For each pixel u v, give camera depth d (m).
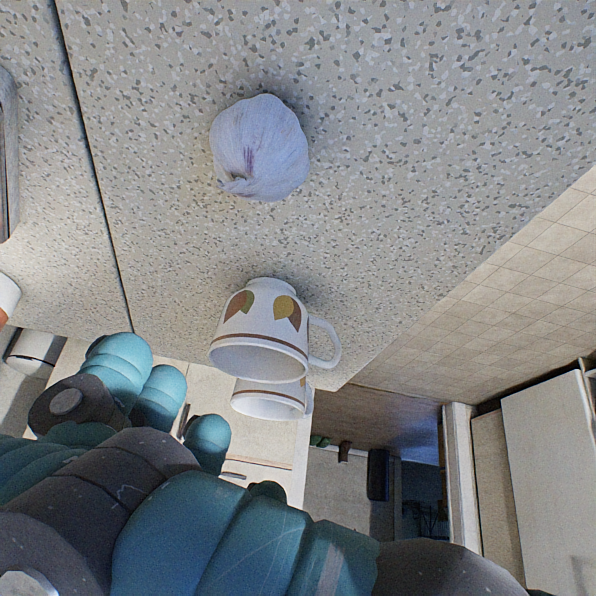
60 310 0.436
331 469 4.179
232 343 0.284
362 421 3.372
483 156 0.209
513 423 2.234
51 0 0.172
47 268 0.362
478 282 1.535
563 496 1.830
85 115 0.216
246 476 1.596
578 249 1.315
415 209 0.246
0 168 0.230
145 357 0.090
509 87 0.177
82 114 0.217
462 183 0.225
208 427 0.115
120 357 0.086
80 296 0.401
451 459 2.559
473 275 1.502
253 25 0.168
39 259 0.350
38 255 0.345
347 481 4.159
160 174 0.247
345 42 0.169
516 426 2.207
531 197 0.227
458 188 0.228
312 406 0.462
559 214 1.199
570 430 1.874
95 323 0.454
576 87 0.174
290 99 0.195
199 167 0.238
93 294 0.394
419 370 2.317
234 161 0.181
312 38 0.170
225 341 0.288
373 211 0.252
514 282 1.507
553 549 1.816
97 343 0.092
